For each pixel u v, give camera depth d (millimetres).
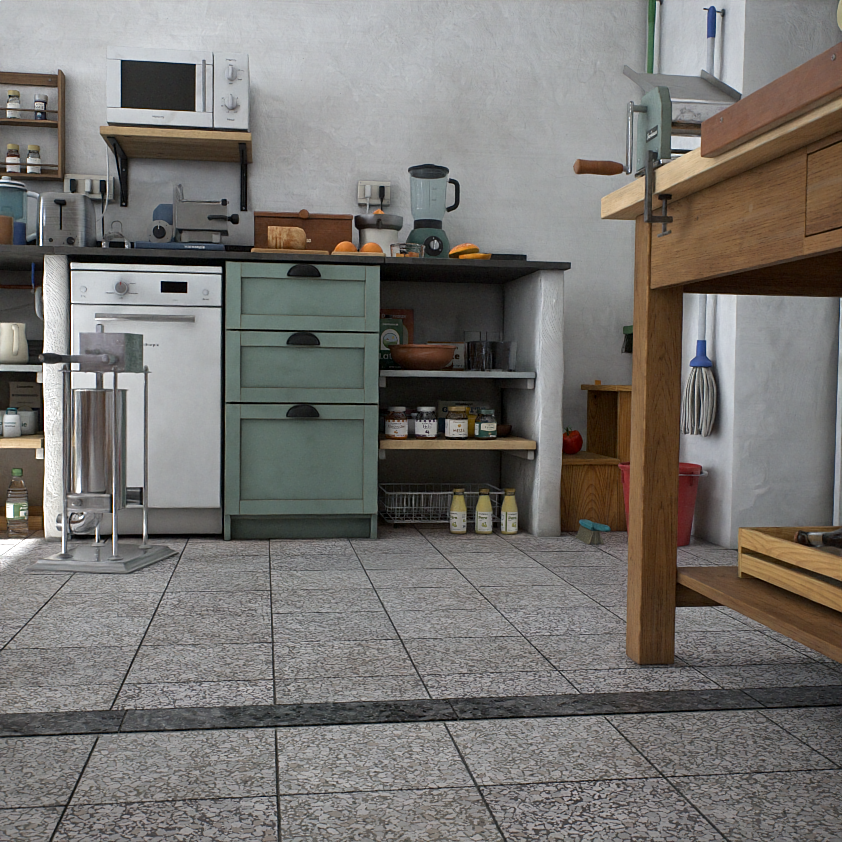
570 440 3712
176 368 3205
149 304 3182
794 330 3241
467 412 3602
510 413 3803
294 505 3272
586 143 3972
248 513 3251
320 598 2438
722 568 1944
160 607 2322
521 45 3918
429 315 3913
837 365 3267
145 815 1226
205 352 3216
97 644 1997
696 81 1898
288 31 3786
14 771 1356
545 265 3355
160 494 3215
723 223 1573
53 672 1807
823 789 1332
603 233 3999
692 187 1638
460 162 3904
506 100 3919
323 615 2265
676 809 1264
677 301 1879
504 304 3925
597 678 1815
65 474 2791
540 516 3432
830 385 3267
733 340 3225
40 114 3611
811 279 1961
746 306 3212
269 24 3774
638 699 1698
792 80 1218
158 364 3196
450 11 3871
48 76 3657
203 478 3233
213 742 1473
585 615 2298
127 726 1535
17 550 3039
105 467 2816
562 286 3405
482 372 3405
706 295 3329
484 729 1543
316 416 3267
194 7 3730
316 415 3257
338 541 3285
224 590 2513
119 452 2844
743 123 1342
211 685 1744
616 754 1447
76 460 2822
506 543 3288
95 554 2845
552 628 2174
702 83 1887
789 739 1517
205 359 3217
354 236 3856
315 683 1763
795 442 3258
